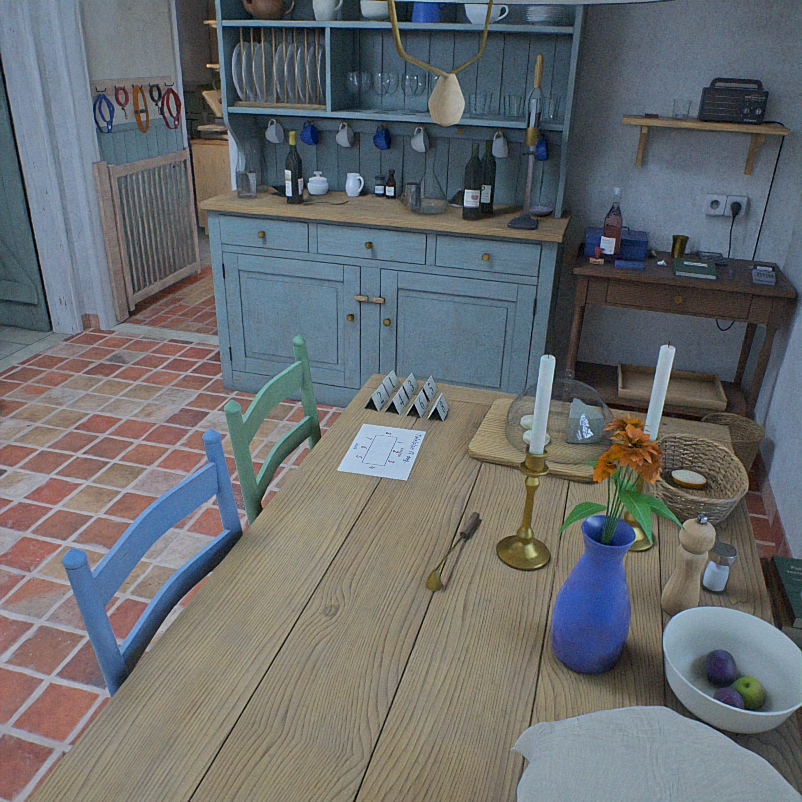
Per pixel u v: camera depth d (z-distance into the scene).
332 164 3.361
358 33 3.074
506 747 0.900
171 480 2.798
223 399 3.442
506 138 3.074
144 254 4.427
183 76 7.674
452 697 0.969
